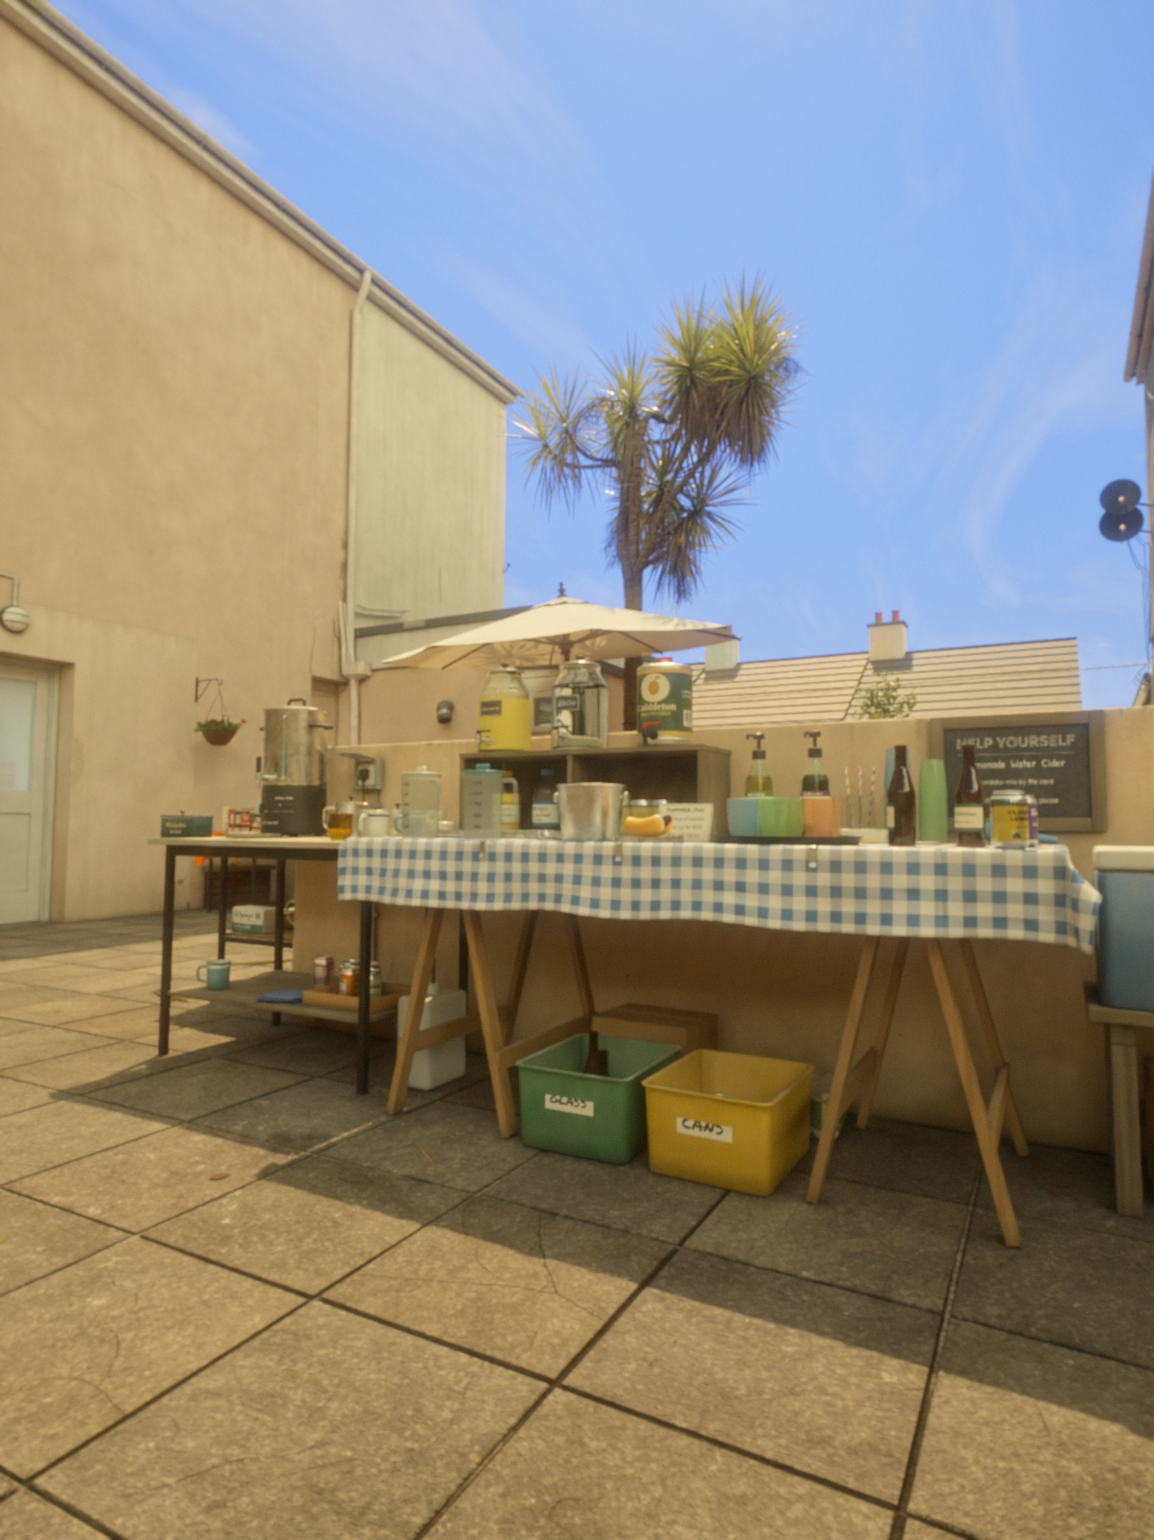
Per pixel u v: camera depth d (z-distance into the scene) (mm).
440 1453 1127
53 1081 2716
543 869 2132
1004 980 2310
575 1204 1853
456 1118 2384
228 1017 3610
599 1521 1021
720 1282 1545
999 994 2314
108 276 7386
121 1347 1353
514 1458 1119
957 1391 1258
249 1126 2317
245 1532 1005
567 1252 1647
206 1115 2417
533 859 2148
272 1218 1786
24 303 6779
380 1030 3300
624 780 2809
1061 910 1613
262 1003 2823
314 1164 2065
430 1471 1096
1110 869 1864
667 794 2735
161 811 7671
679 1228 1747
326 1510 1036
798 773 2600
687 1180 1980
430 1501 1049
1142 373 9869
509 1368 1311
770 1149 1896
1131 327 9166
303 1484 1076
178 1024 3472
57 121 7053
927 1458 1126
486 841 2228
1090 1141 2201
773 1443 1149
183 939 5955
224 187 8452
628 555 8276
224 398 8377
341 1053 3043
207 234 8265
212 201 8326
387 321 10472
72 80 7173
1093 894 1549
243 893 8092
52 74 7031
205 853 2967
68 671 7073
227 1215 1799
